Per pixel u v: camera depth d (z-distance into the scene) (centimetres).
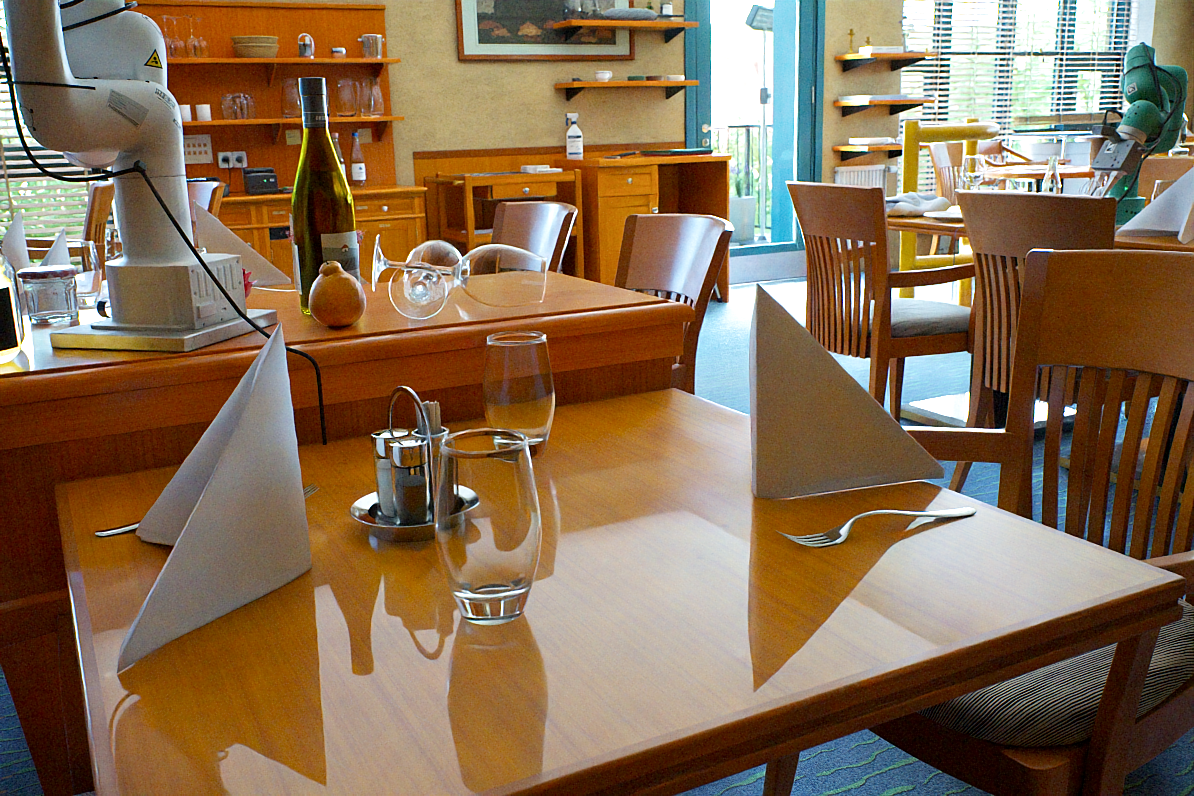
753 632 78.0
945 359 507.9
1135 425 152.7
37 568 120.5
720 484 109.8
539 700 69.6
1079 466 158.7
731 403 440.3
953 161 755.5
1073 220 263.6
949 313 347.4
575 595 85.0
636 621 80.2
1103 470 156.2
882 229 323.4
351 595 86.1
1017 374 162.2
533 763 62.8
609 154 686.0
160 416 122.3
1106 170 301.8
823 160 763.3
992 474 344.9
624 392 150.8
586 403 143.1
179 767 63.4
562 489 109.7
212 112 573.8
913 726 127.5
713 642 76.7
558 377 145.6
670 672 72.7
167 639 78.7
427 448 95.8
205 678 73.7
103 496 111.6
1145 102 296.4
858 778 188.7
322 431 127.4
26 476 118.1
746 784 188.0
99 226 484.5
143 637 76.3
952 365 495.4
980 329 301.6
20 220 237.8
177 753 64.8
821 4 734.7
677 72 696.8
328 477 115.6
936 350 341.7
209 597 82.0
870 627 78.2
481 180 598.0
